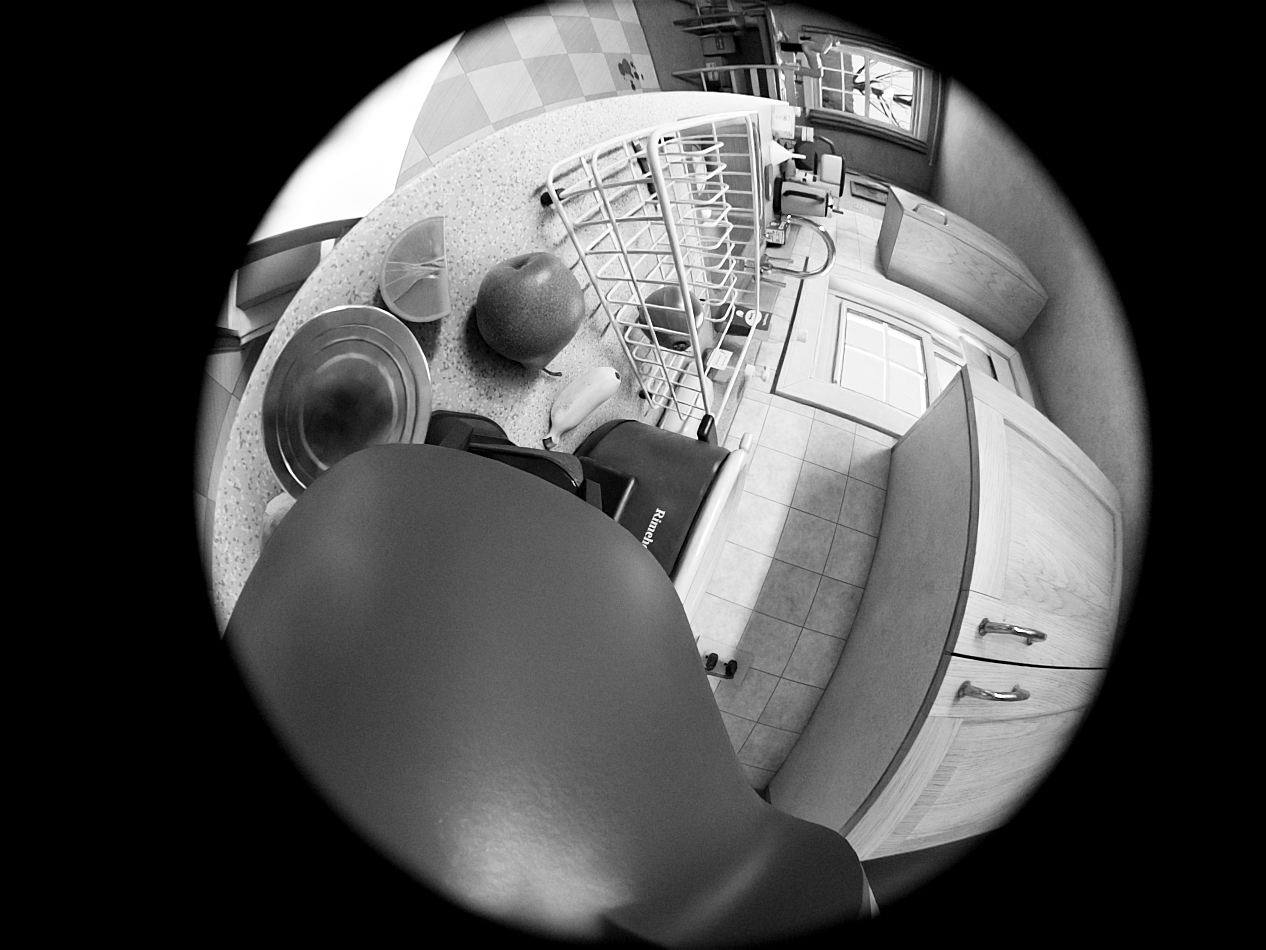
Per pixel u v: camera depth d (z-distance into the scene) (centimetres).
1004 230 43.3
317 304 5.2
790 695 43.6
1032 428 21.2
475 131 35.6
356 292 7.3
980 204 53.6
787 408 64.9
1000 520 19.9
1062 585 12.4
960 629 17.8
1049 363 39.8
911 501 40.7
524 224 15.7
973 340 63.0
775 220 84.7
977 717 12.2
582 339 28.4
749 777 37.5
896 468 51.3
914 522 37.5
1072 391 28.5
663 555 25.4
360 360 5.1
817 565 52.0
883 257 78.0
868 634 38.3
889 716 21.1
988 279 45.1
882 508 52.6
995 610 16.7
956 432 29.6
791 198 74.7
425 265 9.3
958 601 20.1
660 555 25.5
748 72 82.8
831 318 81.6
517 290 13.2
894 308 77.2
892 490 50.6
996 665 14.0
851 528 52.8
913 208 48.3
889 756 16.1
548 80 35.0
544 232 17.8
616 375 26.8
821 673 43.9
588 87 50.2
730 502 42.6
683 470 29.0
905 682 22.3
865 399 61.4
